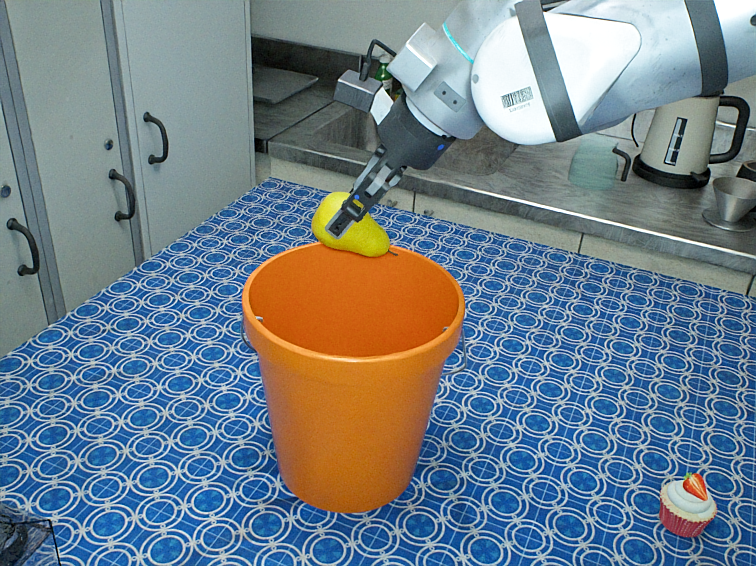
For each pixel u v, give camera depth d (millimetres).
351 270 1015
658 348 1308
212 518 945
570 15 571
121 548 900
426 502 986
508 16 685
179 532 924
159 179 1586
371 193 785
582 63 549
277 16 2338
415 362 807
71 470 999
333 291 1024
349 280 1021
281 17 2334
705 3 507
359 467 901
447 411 1139
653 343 1319
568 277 1495
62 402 1109
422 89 744
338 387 816
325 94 2220
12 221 1260
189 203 1705
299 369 802
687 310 1416
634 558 929
